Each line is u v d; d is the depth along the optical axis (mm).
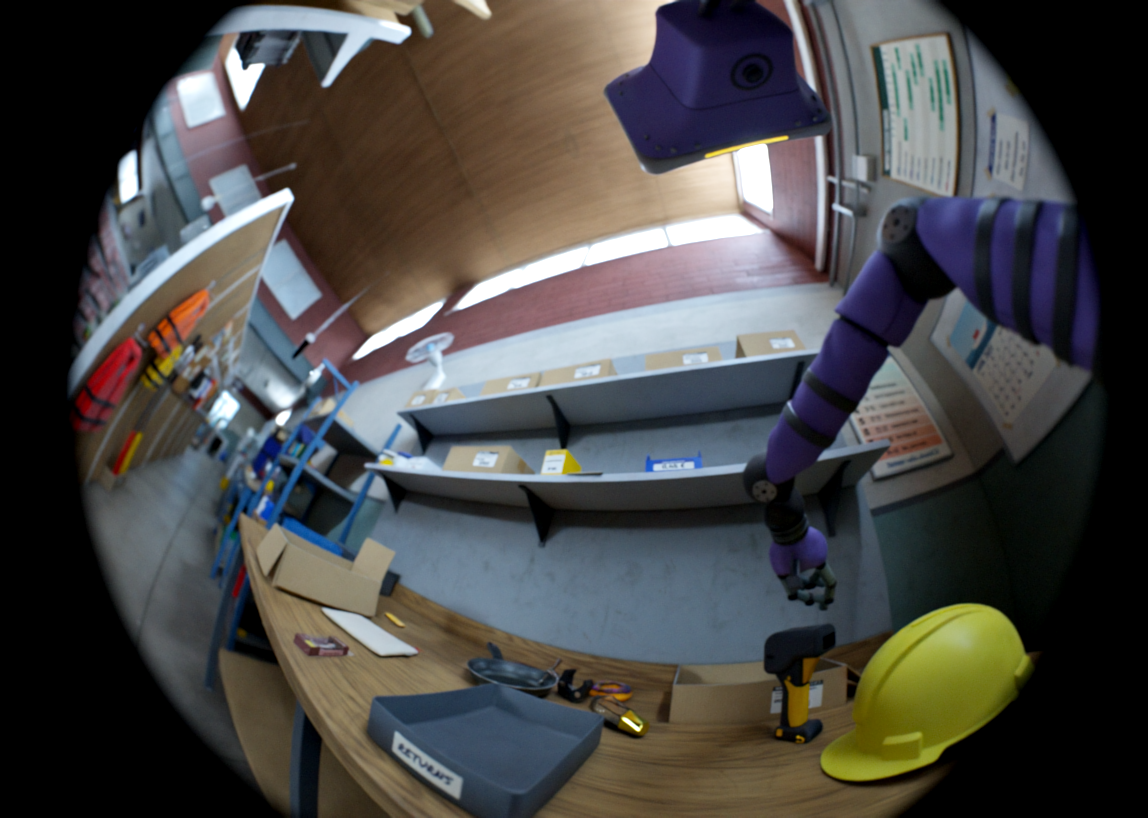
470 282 4019
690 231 2754
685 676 434
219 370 1672
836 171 799
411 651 359
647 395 988
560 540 849
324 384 4145
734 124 211
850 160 711
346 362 4654
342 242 3452
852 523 533
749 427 896
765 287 1457
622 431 1087
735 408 972
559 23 1280
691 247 2215
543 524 887
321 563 387
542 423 1217
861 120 487
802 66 574
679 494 710
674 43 134
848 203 888
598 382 975
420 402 1399
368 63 1259
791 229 1668
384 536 1070
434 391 1429
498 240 3453
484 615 712
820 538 272
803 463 257
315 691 97
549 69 1736
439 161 2590
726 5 80
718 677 404
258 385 5411
